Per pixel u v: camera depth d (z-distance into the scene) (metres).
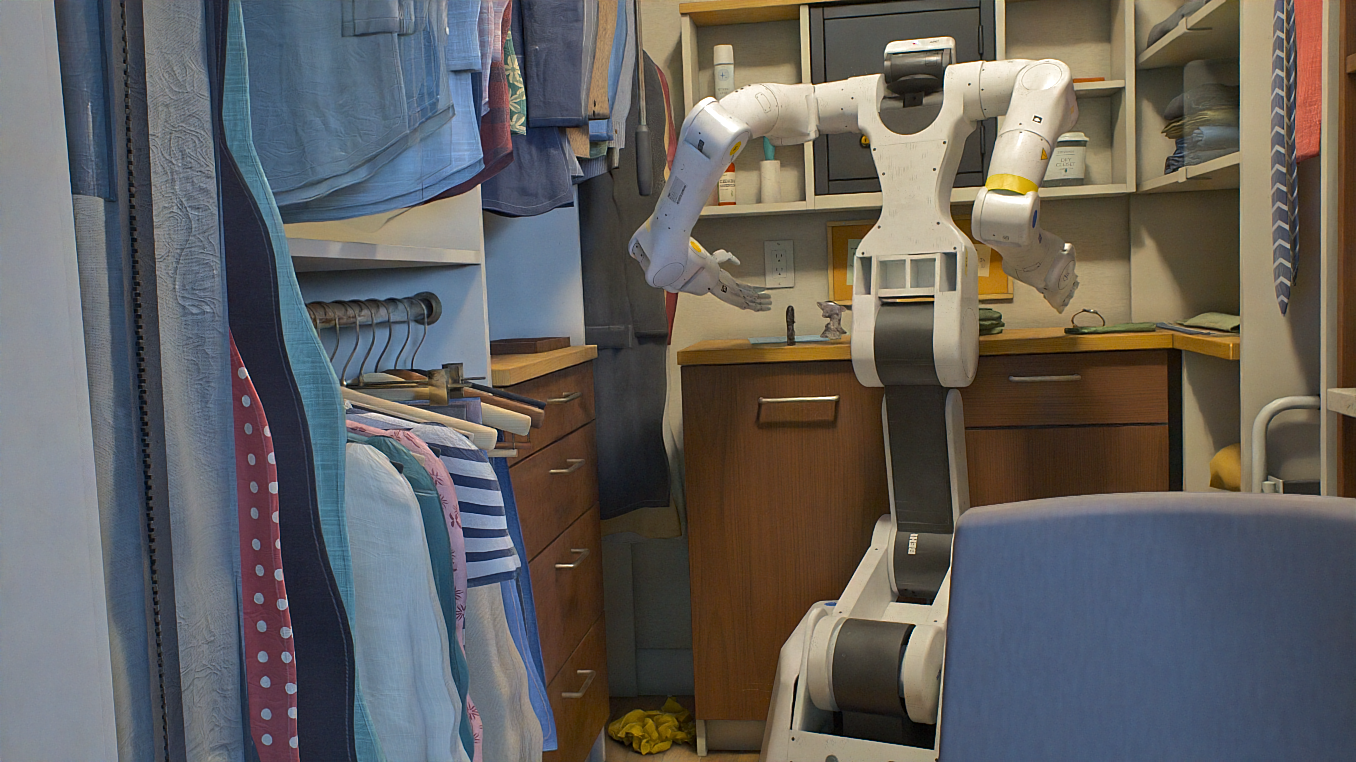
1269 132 2.000
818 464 2.554
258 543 0.926
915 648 1.920
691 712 2.944
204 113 0.768
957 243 2.119
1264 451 2.015
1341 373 1.651
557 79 1.927
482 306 1.885
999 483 2.504
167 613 0.719
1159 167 2.782
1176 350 2.812
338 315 1.536
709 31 2.930
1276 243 1.969
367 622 1.212
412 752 1.224
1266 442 2.018
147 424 0.699
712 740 2.702
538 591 2.081
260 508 0.919
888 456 2.250
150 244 0.704
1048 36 2.821
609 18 2.085
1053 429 2.479
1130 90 2.660
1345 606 0.867
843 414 2.537
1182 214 2.784
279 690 0.929
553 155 1.951
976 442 2.503
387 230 1.896
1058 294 2.350
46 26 0.539
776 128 2.172
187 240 0.757
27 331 0.512
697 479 2.594
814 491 2.560
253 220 0.993
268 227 1.059
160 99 0.724
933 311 2.129
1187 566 0.917
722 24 2.913
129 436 0.690
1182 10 2.486
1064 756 0.933
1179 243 2.791
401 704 1.220
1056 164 2.721
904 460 2.229
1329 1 1.650
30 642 0.508
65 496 0.533
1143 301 2.813
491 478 1.369
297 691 1.025
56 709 0.524
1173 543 0.924
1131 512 0.941
